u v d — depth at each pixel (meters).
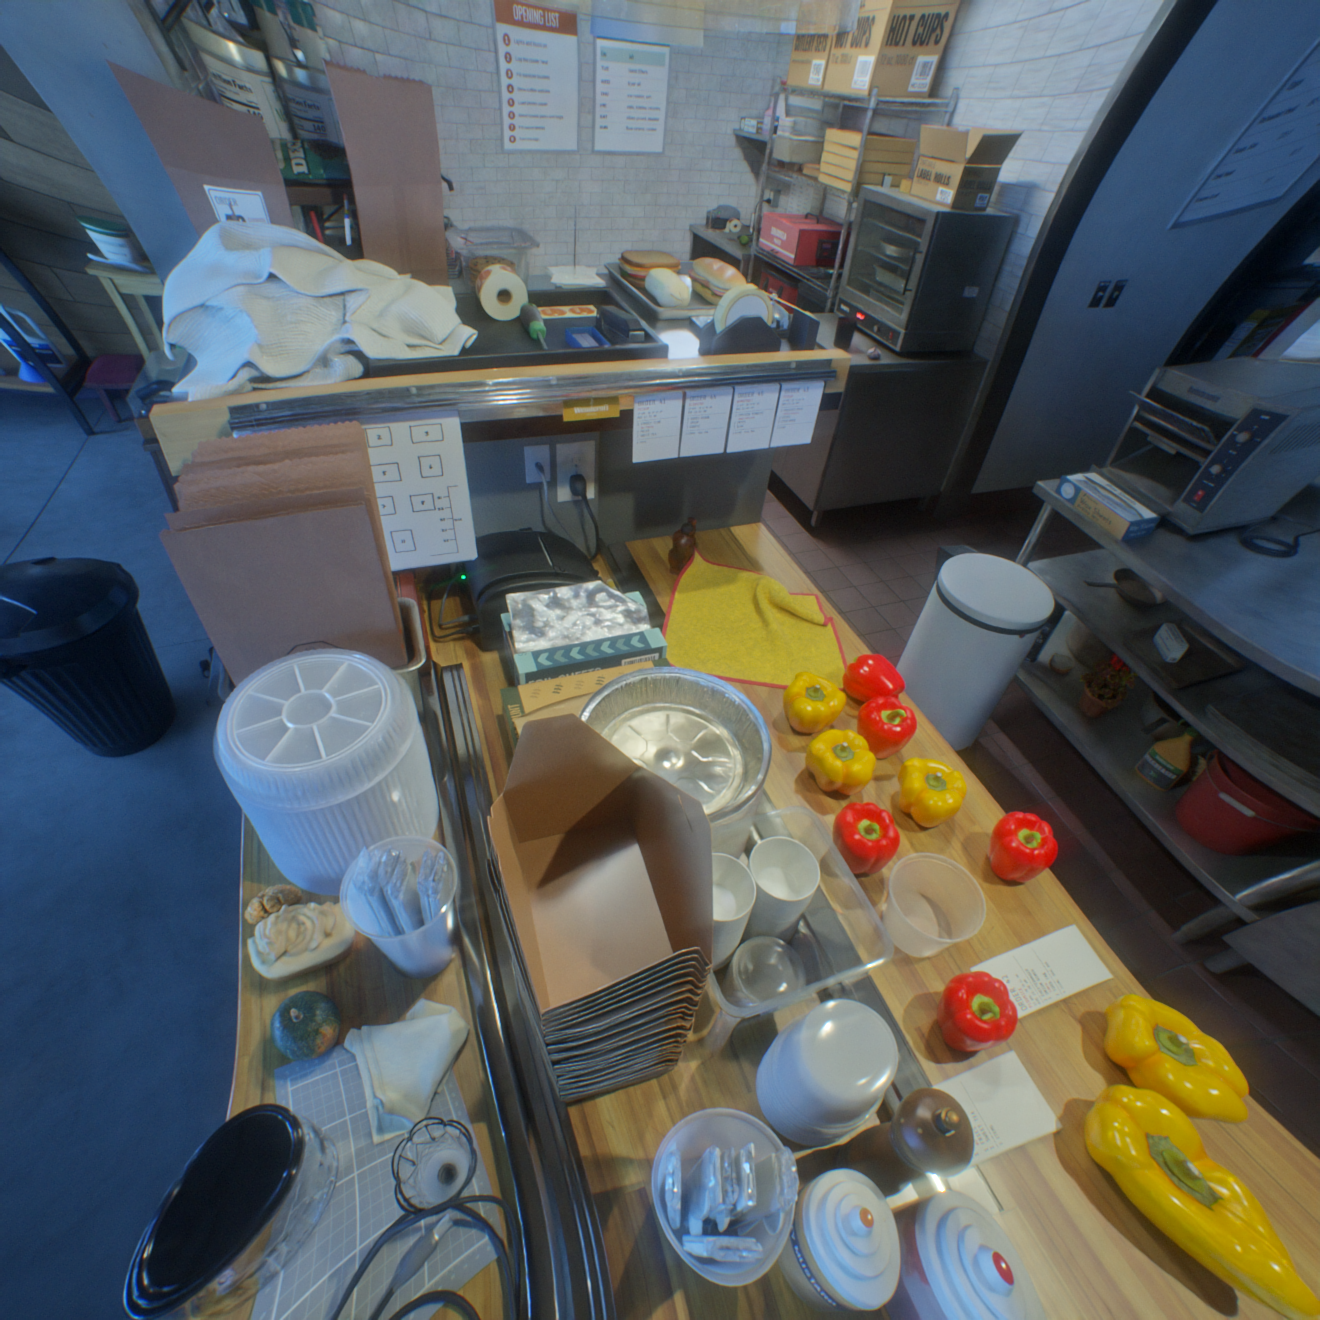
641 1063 0.557
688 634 1.226
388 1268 0.576
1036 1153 0.670
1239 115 2.704
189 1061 1.563
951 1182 0.645
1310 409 1.685
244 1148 0.530
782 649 1.202
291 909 0.752
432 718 1.016
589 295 1.263
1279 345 2.117
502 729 1.036
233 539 0.696
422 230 1.202
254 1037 0.693
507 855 0.472
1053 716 2.285
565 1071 0.559
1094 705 2.229
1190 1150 0.644
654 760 0.811
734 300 1.070
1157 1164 0.634
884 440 3.248
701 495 1.430
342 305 0.980
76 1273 1.386
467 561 1.154
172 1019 1.623
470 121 3.848
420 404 0.924
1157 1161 0.635
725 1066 0.717
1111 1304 0.620
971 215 2.659
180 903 1.839
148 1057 1.569
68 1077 1.557
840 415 3.065
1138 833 2.255
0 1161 1.491
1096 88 2.512
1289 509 2.063
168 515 0.687
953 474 3.502
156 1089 1.529
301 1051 0.656
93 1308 1.361
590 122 4.055
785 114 4.157
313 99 1.303
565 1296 0.562
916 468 3.443
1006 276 2.922
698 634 1.229
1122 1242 0.643
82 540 3.039
